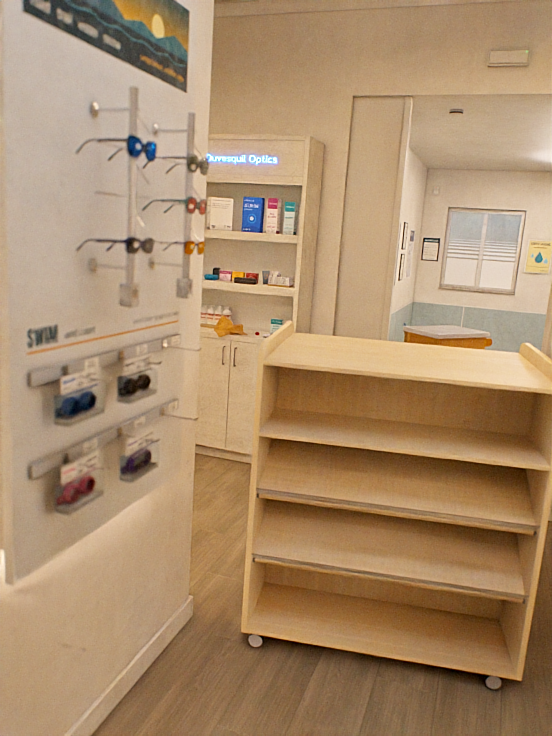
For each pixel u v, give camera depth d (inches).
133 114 58.90
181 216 81.39
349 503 96.09
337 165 173.38
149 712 87.14
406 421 105.00
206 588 118.25
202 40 87.85
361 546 101.51
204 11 87.32
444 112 194.10
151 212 74.41
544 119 194.61
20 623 67.00
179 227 81.27
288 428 97.19
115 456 73.87
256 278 177.52
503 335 336.82
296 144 162.52
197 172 91.49
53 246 58.94
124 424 73.95
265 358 93.76
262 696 91.58
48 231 58.03
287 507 108.15
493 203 327.65
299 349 103.31
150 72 70.38
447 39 158.80
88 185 62.66
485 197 328.47
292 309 183.93
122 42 64.84
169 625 101.15
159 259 77.55
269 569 114.71
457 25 157.50
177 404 86.18
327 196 175.76
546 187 318.03
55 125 57.09
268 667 97.80
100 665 83.66
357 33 165.84
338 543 102.07
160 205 76.13
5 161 52.10
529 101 172.61
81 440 67.09
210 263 190.32
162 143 74.73
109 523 81.20
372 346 111.04
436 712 90.71
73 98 58.91
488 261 337.41
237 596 116.32
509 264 334.12
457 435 99.38
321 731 85.81
